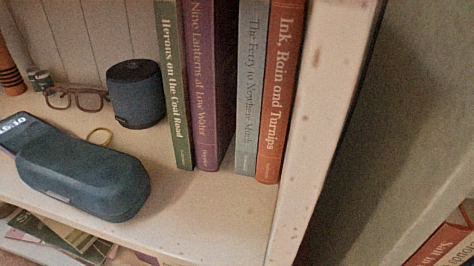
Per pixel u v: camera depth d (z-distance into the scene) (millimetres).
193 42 229
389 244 191
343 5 77
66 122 404
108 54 453
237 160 311
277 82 232
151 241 248
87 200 240
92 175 247
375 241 220
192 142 310
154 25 398
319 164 118
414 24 208
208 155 309
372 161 274
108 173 250
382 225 213
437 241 231
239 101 262
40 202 275
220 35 243
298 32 204
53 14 429
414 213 164
